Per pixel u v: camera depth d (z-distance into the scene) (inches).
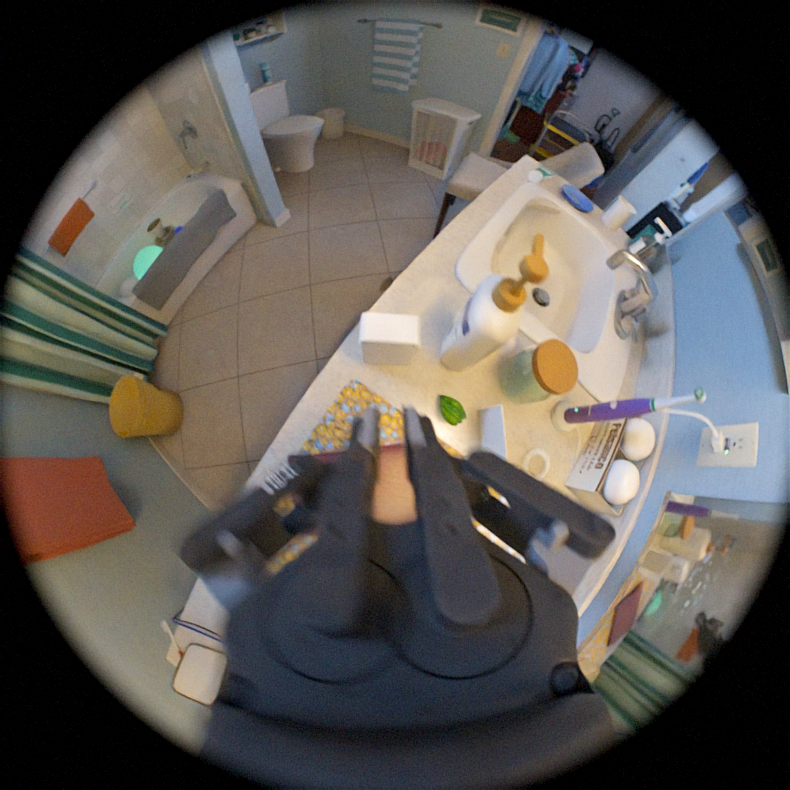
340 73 33.53
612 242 18.48
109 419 30.25
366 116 51.15
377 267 51.64
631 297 15.22
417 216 54.78
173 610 15.08
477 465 3.24
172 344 45.28
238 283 48.56
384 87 35.66
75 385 21.38
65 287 12.83
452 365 13.53
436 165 53.46
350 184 55.01
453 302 15.11
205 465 43.01
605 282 18.17
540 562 2.13
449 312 14.99
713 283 8.57
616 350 15.62
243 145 25.24
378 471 4.19
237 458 44.02
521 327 14.90
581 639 7.92
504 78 22.88
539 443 14.45
